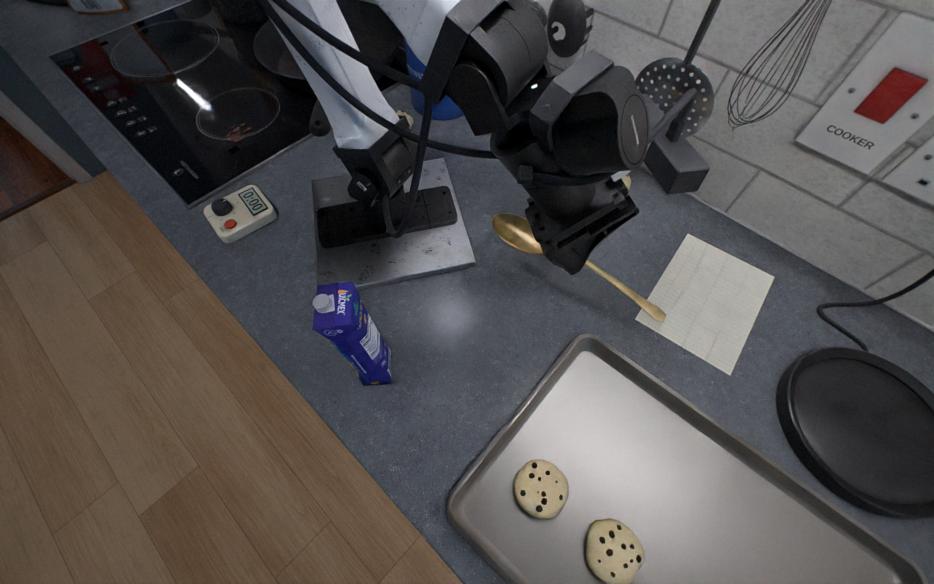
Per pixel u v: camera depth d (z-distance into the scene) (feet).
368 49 2.767
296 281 1.875
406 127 1.577
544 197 1.257
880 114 1.408
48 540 3.900
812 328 1.758
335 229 1.935
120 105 2.488
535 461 1.441
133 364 4.791
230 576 3.759
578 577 1.308
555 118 0.969
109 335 4.978
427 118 1.118
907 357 1.691
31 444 4.340
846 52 1.396
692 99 1.088
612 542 1.307
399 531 3.940
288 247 1.973
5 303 5.201
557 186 1.171
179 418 4.478
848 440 1.475
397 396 1.607
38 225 5.843
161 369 4.761
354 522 3.978
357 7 2.825
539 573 1.313
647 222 2.054
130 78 2.627
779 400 1.574
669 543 1.355
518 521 1.387
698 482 1.448
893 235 1.637
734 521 1.387
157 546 3.877
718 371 1.660
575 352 1.684
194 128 2.382
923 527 1.383
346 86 1.360
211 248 1.970
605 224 1.339
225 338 4.960
